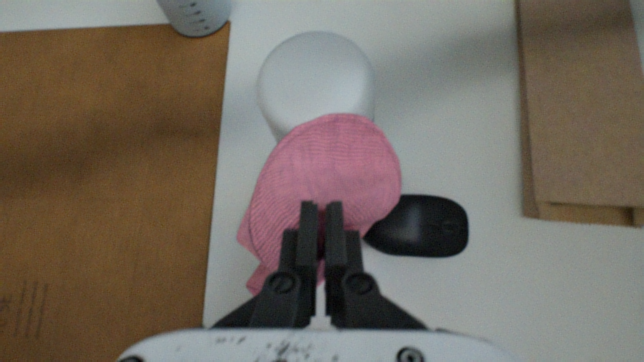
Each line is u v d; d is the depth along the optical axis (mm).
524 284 344
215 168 393
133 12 456
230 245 376
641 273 338
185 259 372
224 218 383
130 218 388
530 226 357
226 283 367
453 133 385
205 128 406
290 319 112
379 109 399
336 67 212
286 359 85
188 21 407
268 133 402
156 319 360
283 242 149
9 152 419
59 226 392
